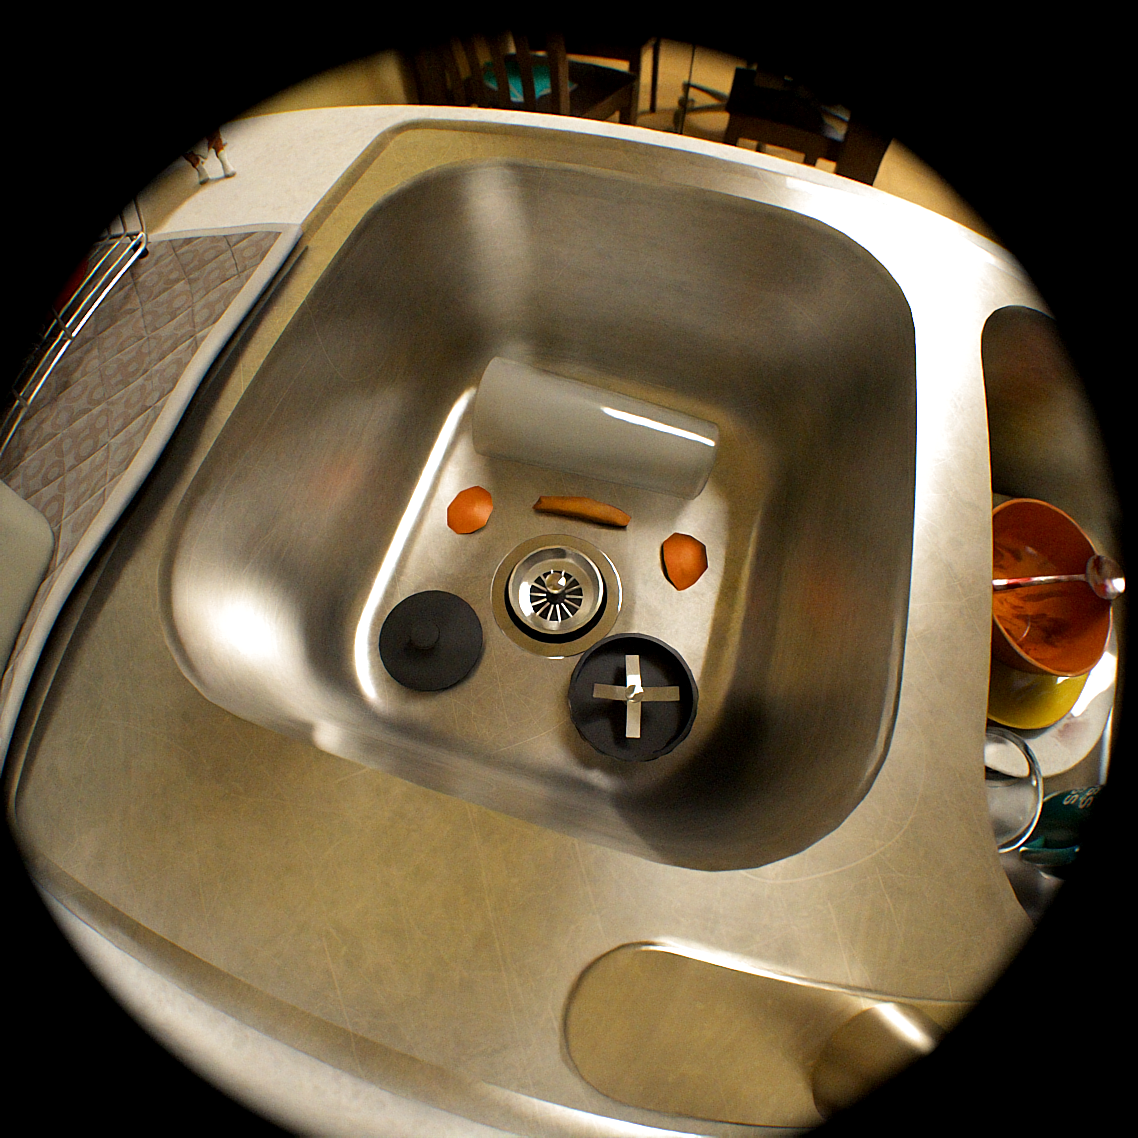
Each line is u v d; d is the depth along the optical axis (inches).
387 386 15.58
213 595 10.56
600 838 7.81
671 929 7.20
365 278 12.83
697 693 14.94
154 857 7.56
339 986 7.01
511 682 16.29
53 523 9.34
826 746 9.72
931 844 7.41
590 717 15.55
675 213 12.90
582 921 7.27
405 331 15.58
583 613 17.08
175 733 8.18
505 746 15.51
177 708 8.31
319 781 7.93
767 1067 6.34
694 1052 6.46
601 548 17.69
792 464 16.86
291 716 10.04
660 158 12.54
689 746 15.46
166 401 9.68
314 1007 6.90
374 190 12.34
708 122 70.51
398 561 17.52
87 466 9.71
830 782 8.72
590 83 44.50
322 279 11.41
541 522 18.00
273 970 7.06
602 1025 6.62
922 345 10.43
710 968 6.81
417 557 17.63
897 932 7.04
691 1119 6.32
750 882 7.37
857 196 11.96
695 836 9.63
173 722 8.24
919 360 10.29
